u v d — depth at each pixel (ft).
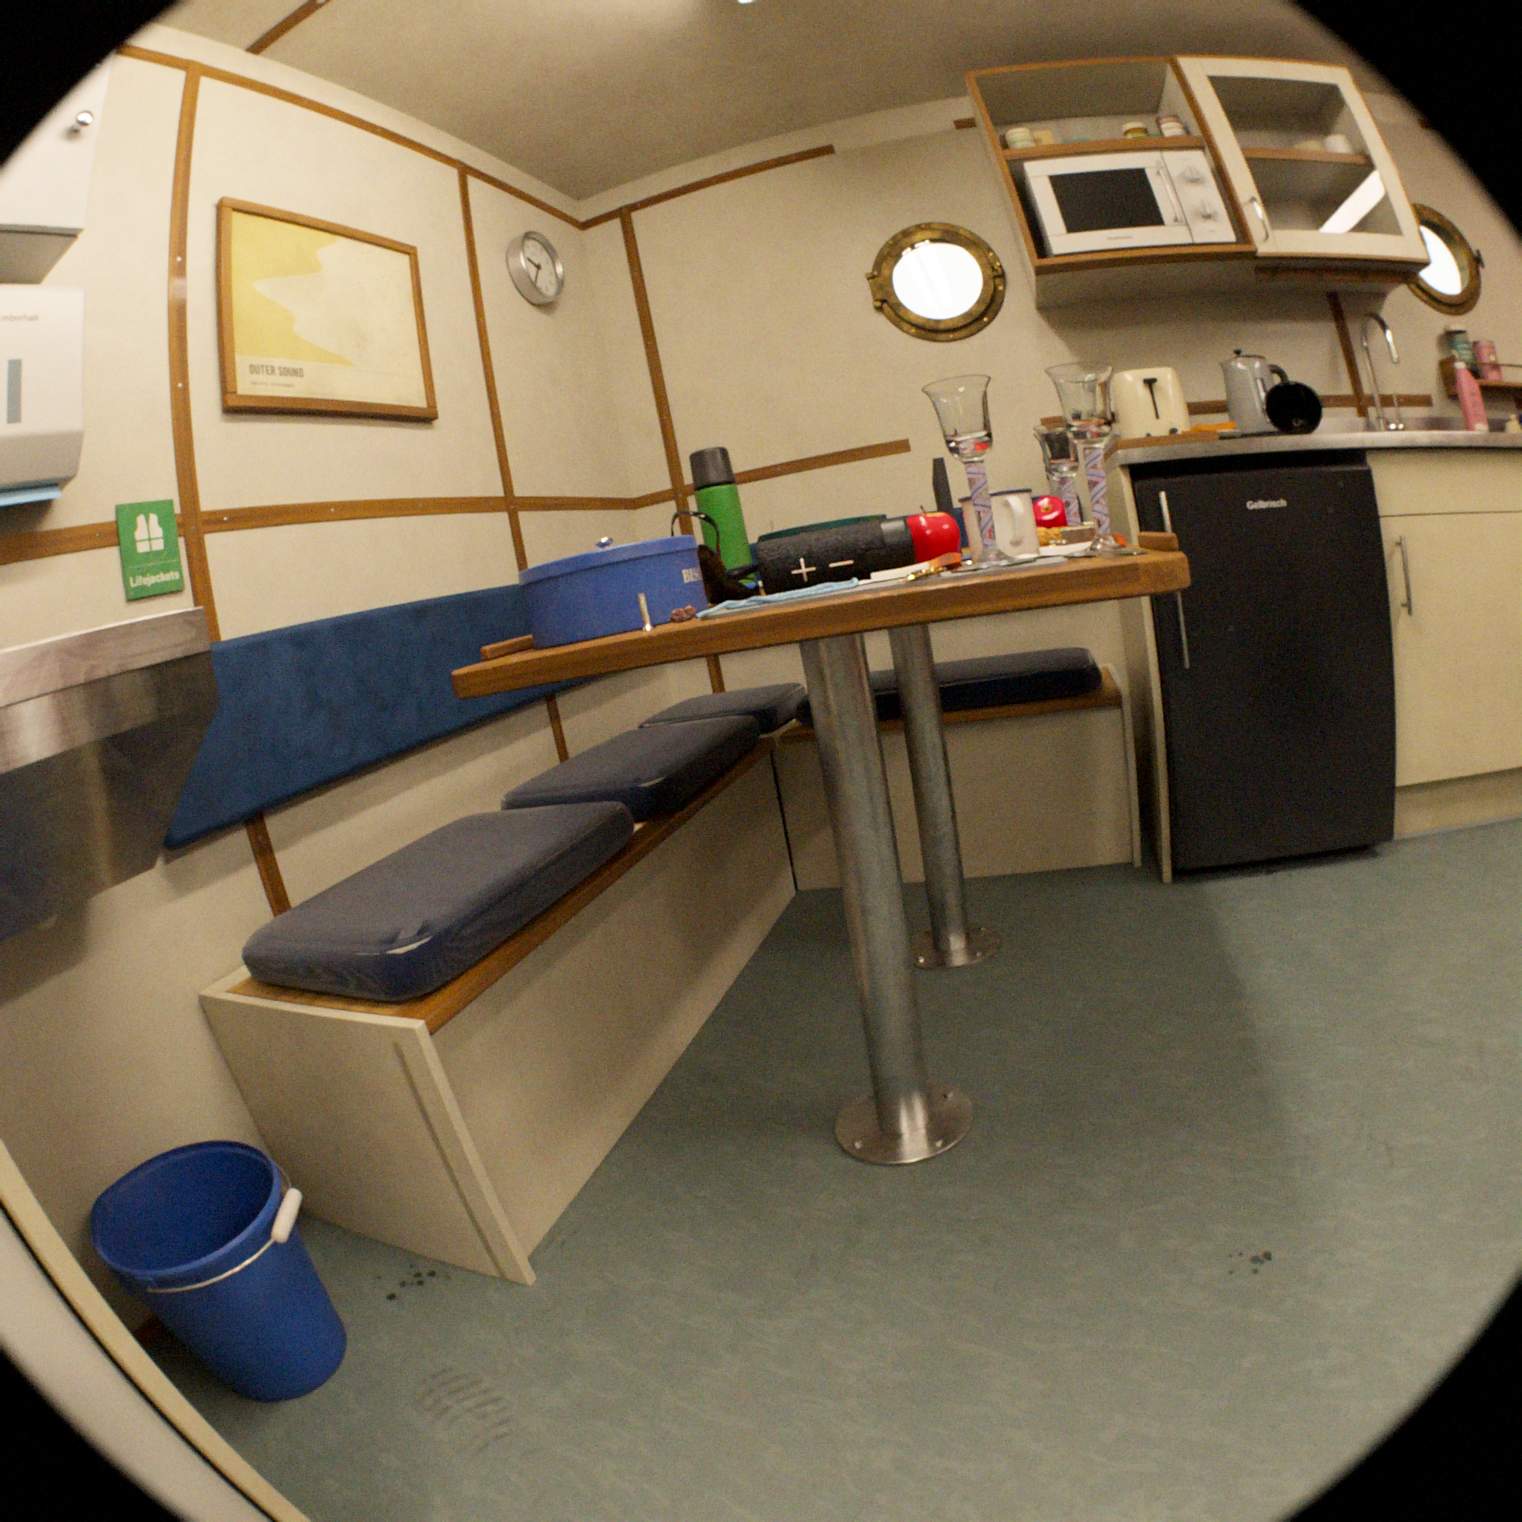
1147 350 6.132
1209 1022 3.785
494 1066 3.228
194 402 3.398
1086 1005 4.316
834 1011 4.935
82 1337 0.955
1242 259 4.718
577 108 5.436
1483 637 4.190
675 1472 1.957
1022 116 5.660
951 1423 1.981
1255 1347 1.827
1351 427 5.574
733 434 7.570
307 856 4.065
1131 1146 3.099
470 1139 2.851
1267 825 5.037
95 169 2.439
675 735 6.070
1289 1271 2.078
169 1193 2.611
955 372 6.771
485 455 5.853
